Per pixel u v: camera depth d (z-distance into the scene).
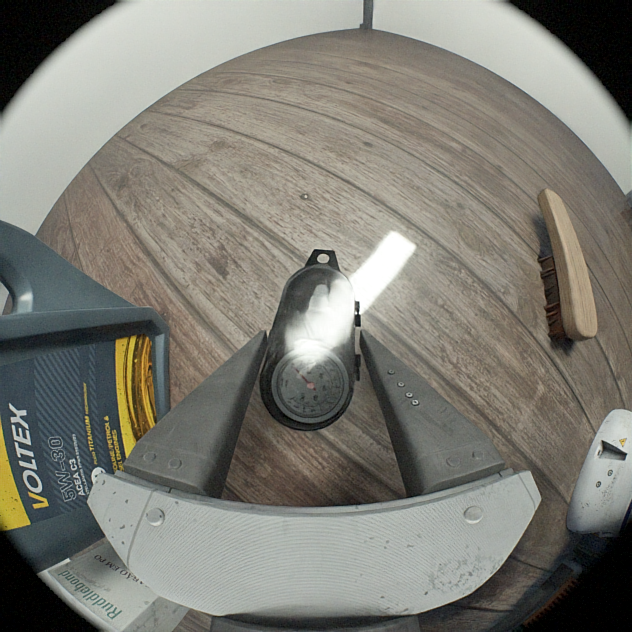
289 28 0.366
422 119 0.252
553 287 0.170
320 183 0.228
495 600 0.089
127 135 0.319
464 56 0.375
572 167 0.232
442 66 0.325
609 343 0.158
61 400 0.080
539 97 0.295
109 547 0.107
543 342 0.175
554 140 0.253
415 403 0.093
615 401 0.136
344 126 0.250
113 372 0.131
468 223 0.208
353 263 0.205
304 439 0.177
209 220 0.228
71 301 0.101
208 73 0.363
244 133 0.261
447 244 0.204
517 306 0.186
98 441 0.099
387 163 0.230
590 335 0.126
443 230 0.207
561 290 0.154
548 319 0.179
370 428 0.175
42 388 0.067
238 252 0.216
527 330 0.180
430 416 0.085
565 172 0.227
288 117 0.263
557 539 0.101
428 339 0.187
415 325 0.190
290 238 0.215
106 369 0.124
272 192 0.229
